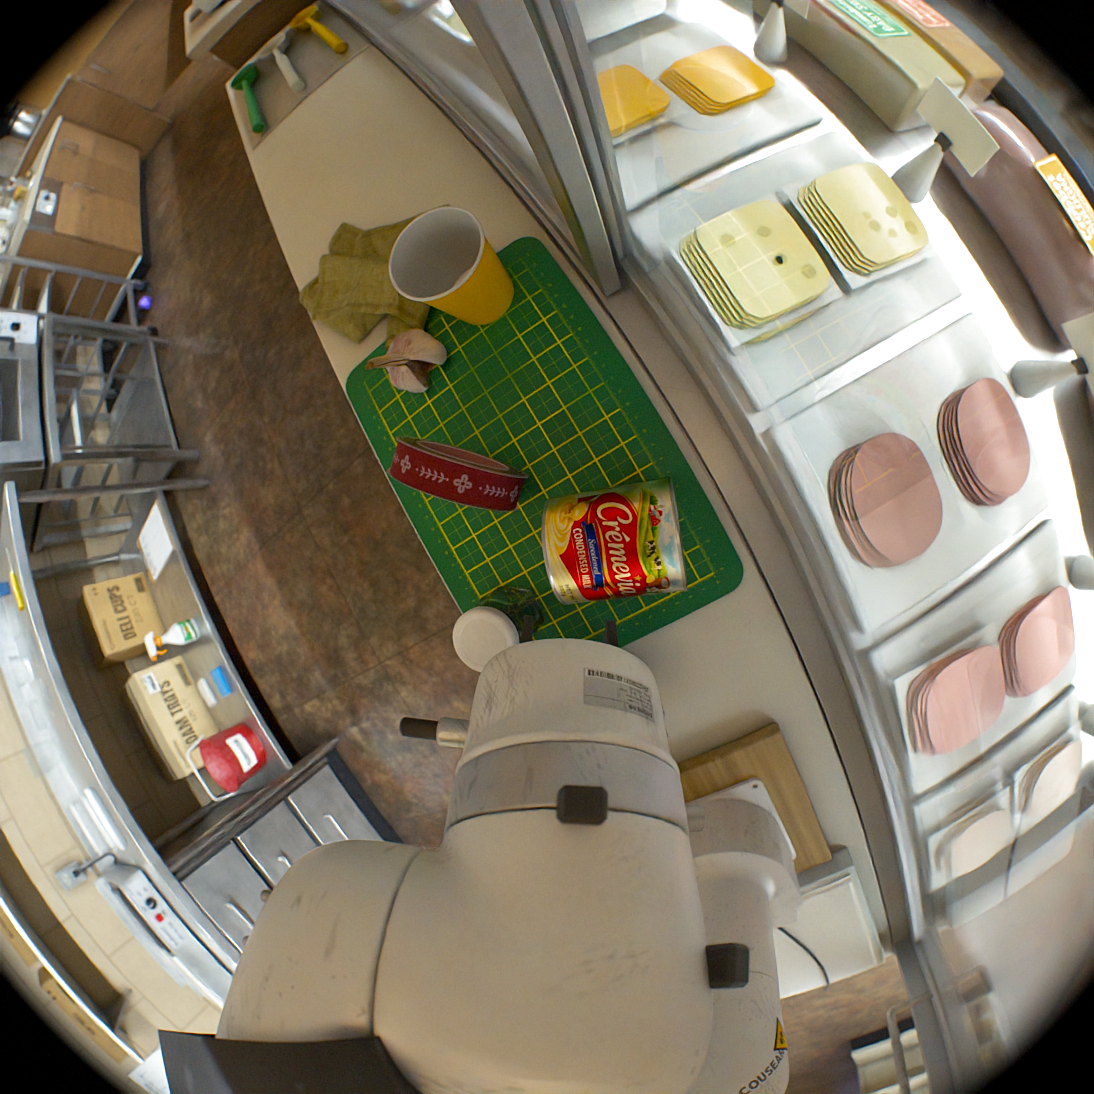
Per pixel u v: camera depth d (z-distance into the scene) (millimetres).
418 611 1332
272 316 1338
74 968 414
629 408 339
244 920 771
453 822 109
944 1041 141
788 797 335
